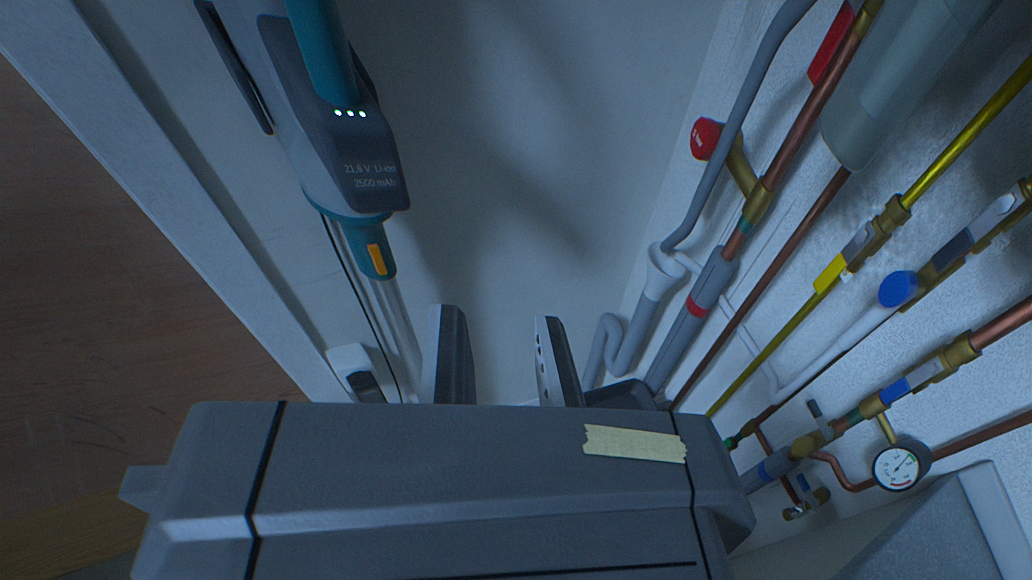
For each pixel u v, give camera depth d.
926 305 0.397
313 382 0.557
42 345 0.634
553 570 0.055
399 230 0.440
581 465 0.061
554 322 0.100
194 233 0.329
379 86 0.316
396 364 0.634
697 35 0.405
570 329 0.812
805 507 0.605
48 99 0.227
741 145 0.423
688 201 0.558
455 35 0.311
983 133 0.298
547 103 0.397
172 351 0.721
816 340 0.521
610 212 0.580
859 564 0.343
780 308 0.538
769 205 0.428
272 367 0.797
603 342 0.823
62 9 0.202
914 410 0.465
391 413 0.054
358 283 0.471
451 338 0.083
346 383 0.564
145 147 0.267
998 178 0.306
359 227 0.349
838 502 0.637
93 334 0.668
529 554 0.055
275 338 0.463
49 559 0.601
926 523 0.398
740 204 0.499
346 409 0.052
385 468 0.050
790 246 0.426
